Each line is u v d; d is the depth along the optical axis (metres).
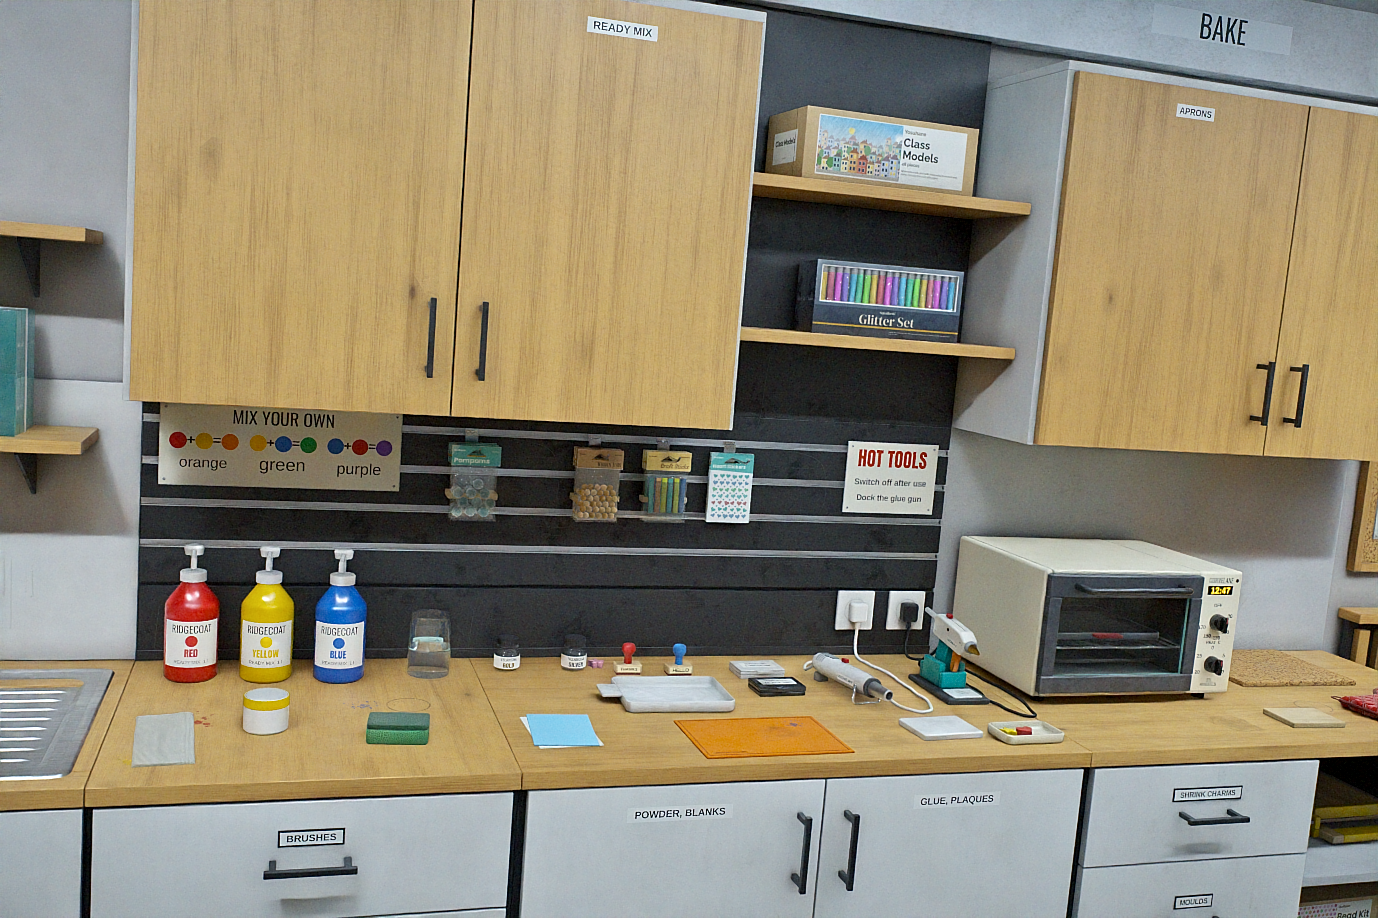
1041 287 2.426
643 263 2.161
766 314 2.567
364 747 1.967
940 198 2.406
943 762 2.132
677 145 2.150
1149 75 2.420
